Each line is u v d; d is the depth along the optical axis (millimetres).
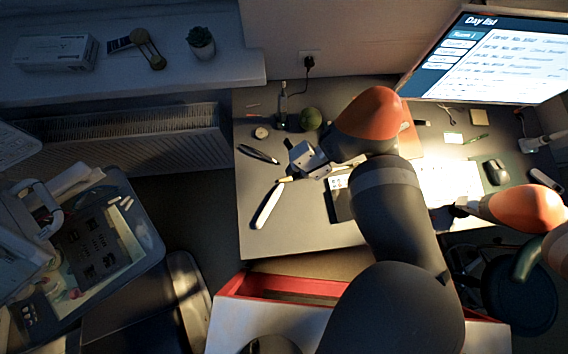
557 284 1577
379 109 487
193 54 784
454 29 459
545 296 1004
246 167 893
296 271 1512
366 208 392
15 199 537
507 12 420
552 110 999
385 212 374
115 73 752
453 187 903
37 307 639
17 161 525
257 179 884
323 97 985
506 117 1016
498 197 646
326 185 893
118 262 656
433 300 268
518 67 566
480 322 792
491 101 726
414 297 263
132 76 752
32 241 495
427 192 896
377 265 315
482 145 973
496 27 452
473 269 1573
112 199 717
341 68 969
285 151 917
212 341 735
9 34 769
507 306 984
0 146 480
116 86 740
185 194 1594
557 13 426
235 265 1501
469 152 961
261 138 911
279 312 768
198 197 1594
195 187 1609
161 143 1071
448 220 885
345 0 664
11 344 1314
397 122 504
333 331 299
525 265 831
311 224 854
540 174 927
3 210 489
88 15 804
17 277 475
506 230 1654
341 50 865
